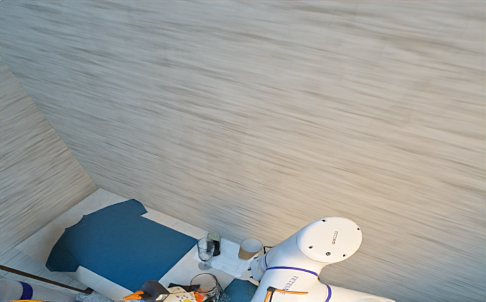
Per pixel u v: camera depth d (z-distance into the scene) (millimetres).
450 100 235
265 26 248
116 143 588
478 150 262
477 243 372
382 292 659
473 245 378
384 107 265
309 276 263
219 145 434
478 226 344
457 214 342
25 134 621
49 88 511
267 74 289
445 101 237
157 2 273
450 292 517
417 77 231
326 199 434
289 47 255
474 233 358
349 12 212
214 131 409
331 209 452
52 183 780
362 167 344
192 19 273
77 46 379
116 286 727
